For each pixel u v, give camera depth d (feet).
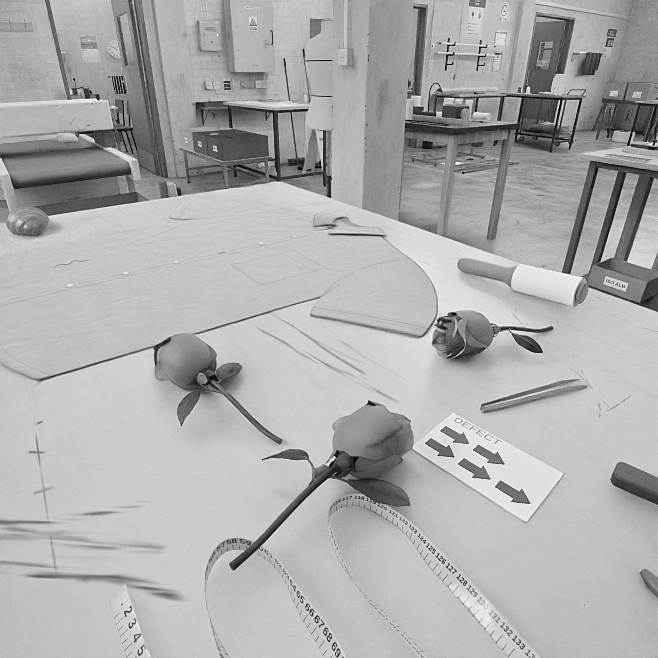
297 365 1.892
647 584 1.056
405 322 2.180
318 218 3.510
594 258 7.519
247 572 1.109
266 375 1.830
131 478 1.365
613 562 1.125
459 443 1.488
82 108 9.372
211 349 1.730
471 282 2.630
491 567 1.118
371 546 1.171
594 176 6.301
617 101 28.520
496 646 0.960
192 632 0.985
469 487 1.338
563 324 2.197
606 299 2.440
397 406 1.663
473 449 1.458
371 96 8.820
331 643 0.941
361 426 1.284
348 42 8.630
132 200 8.465
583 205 6.505
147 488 1.332
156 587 1.073
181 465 1.412
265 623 1.004
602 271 6.774
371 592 1.066
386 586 1.078
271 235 3.328
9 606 1.026
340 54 8.761
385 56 8.639
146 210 3.982
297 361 1.918
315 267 2.790
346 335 2.105
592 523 1.225
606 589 1.064
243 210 3.920
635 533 1.196
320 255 2.969
